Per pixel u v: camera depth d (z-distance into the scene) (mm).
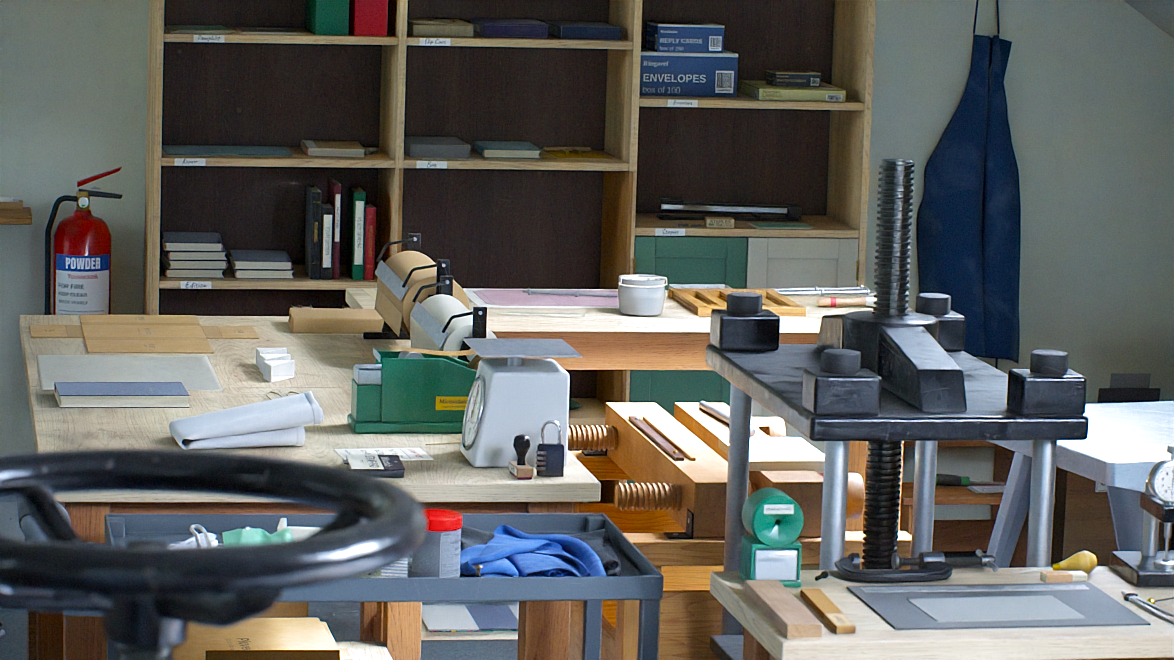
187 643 6696
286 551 2268
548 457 5349
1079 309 9215
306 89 8742
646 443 5832
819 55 8974
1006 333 8976
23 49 8607
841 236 8706
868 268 9091
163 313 8755
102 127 8672
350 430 5702
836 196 8938
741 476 5368
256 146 8697
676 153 8941
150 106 8509
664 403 8687
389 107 8595
